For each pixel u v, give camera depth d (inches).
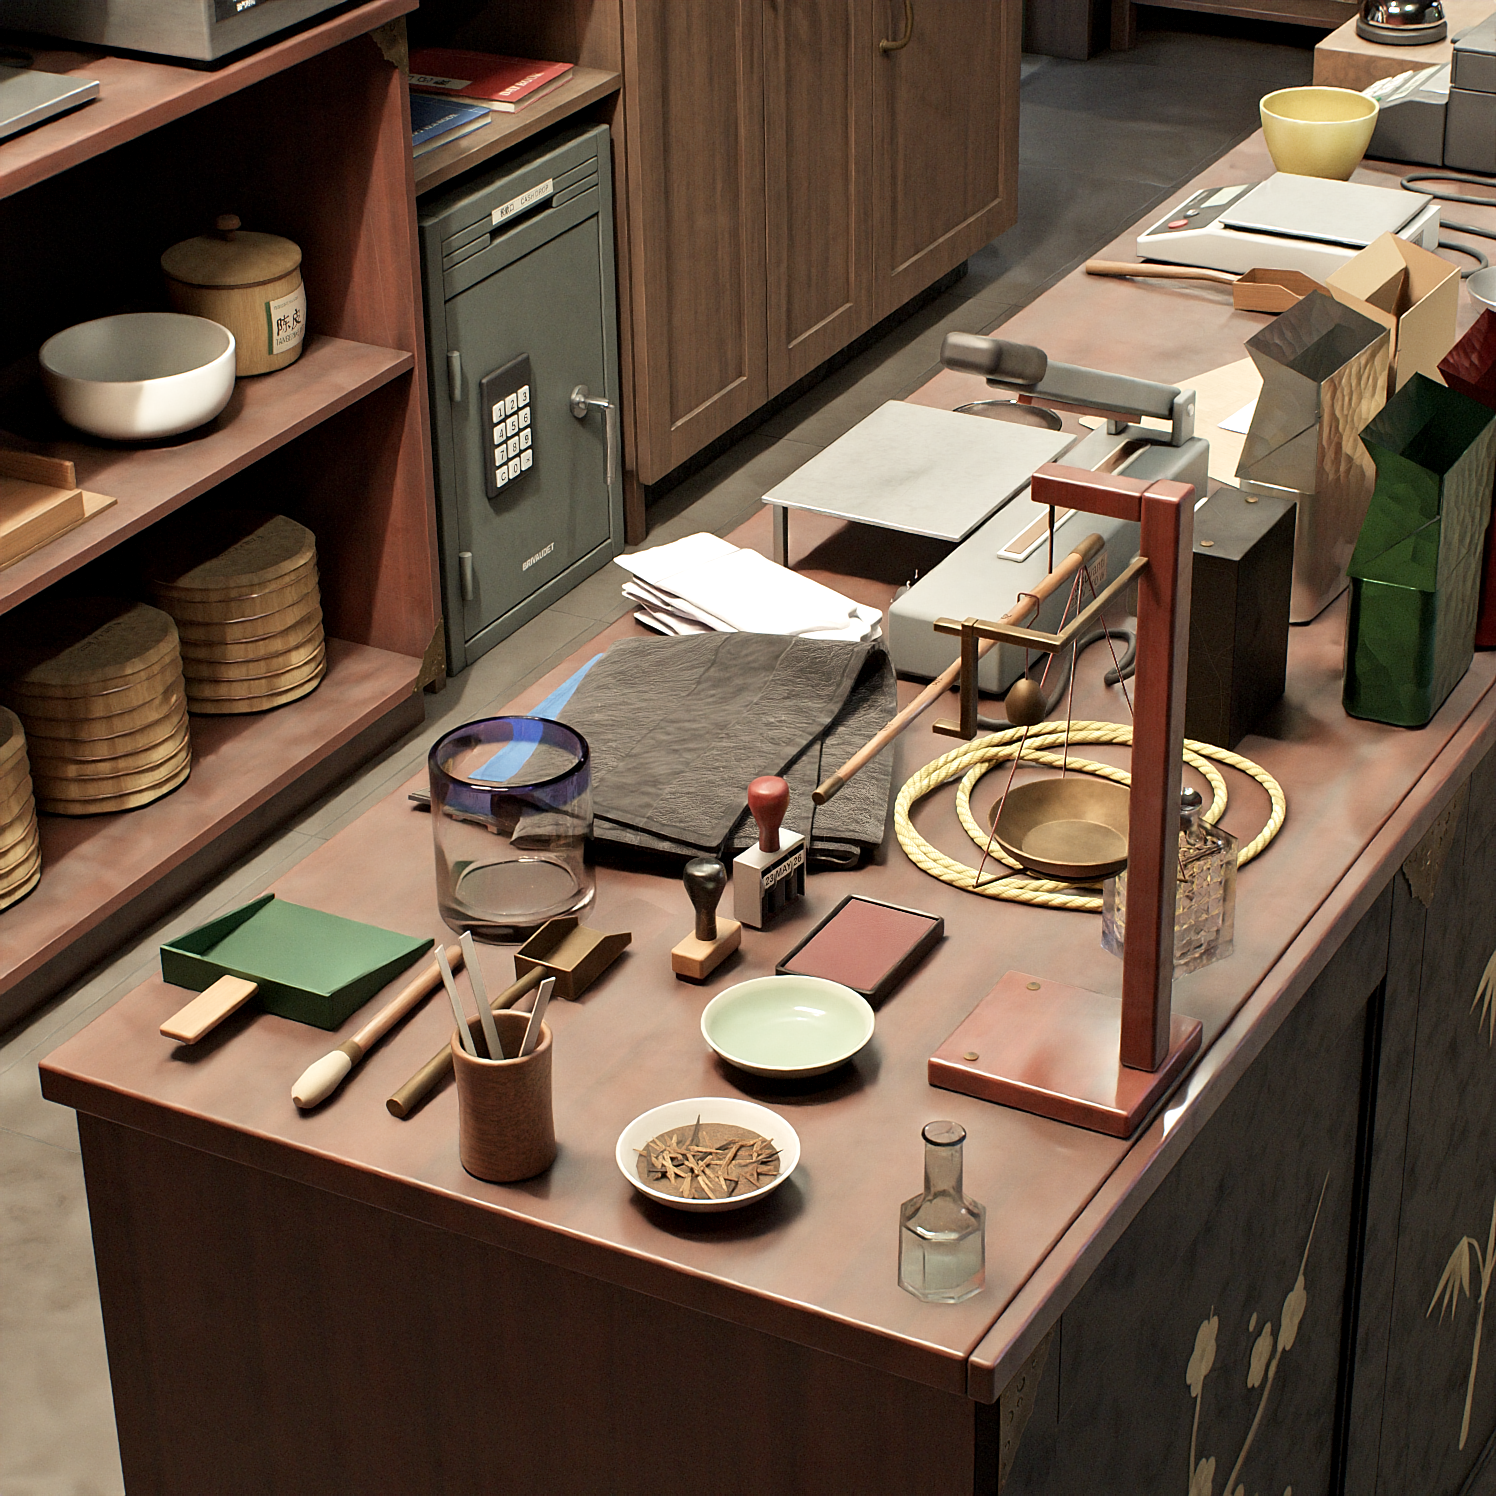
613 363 169.16
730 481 181.81
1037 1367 64.57
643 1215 66.53
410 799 80.68
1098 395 88.71
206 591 148.50
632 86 163.71
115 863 140.31
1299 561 87.71
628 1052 71.58
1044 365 84.91
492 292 158.08
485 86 159.80
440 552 159.29
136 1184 72.43
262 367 146.65
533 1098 66.85
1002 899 76.80
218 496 158.08
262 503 156.96
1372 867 77.79
